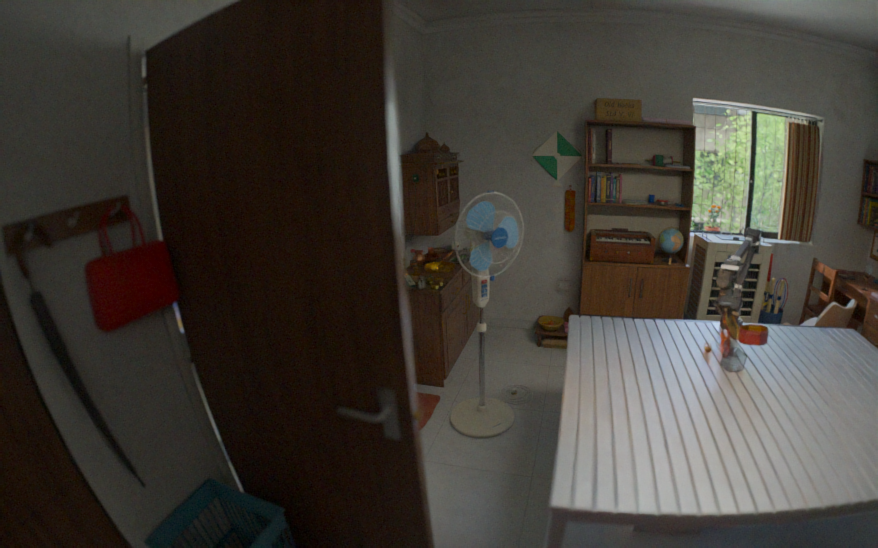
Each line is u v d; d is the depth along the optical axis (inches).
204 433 49.45
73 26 24.78
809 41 83.22
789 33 84.34
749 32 90.46
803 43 84.79
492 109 124.03
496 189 132.40
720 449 39.91
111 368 35.74
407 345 35.20
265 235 36.06
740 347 63.47
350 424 40.49
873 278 92.26
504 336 139.71
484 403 94.12
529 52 114.56
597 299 118.74
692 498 33.86
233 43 30.65
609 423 48.00
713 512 31.43
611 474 39.34
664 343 67.46
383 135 29.30
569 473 40.32
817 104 90.26
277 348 40.40
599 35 106.61
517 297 142.54
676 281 109.87
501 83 120.39
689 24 96.24
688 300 118.15
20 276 24.58
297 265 35.85
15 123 21.67
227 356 44.20
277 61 29.93
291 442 45.42
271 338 40.23
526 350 129.05
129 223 37.89
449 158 122.11
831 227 100.70
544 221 131.34
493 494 71.87
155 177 39.47
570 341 71.03
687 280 108.75
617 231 120.05
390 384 36.77
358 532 48.10
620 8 98.29
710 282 104.64
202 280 41.48
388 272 32.94
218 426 50.95
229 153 34.56
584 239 118.01
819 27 73.46
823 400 44.05
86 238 32.28
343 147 30.64
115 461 34.69
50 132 25.91
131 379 38.49
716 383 53.32
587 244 129.34
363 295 34.48
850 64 80.48
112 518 32.46
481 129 127.19
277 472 49.33
